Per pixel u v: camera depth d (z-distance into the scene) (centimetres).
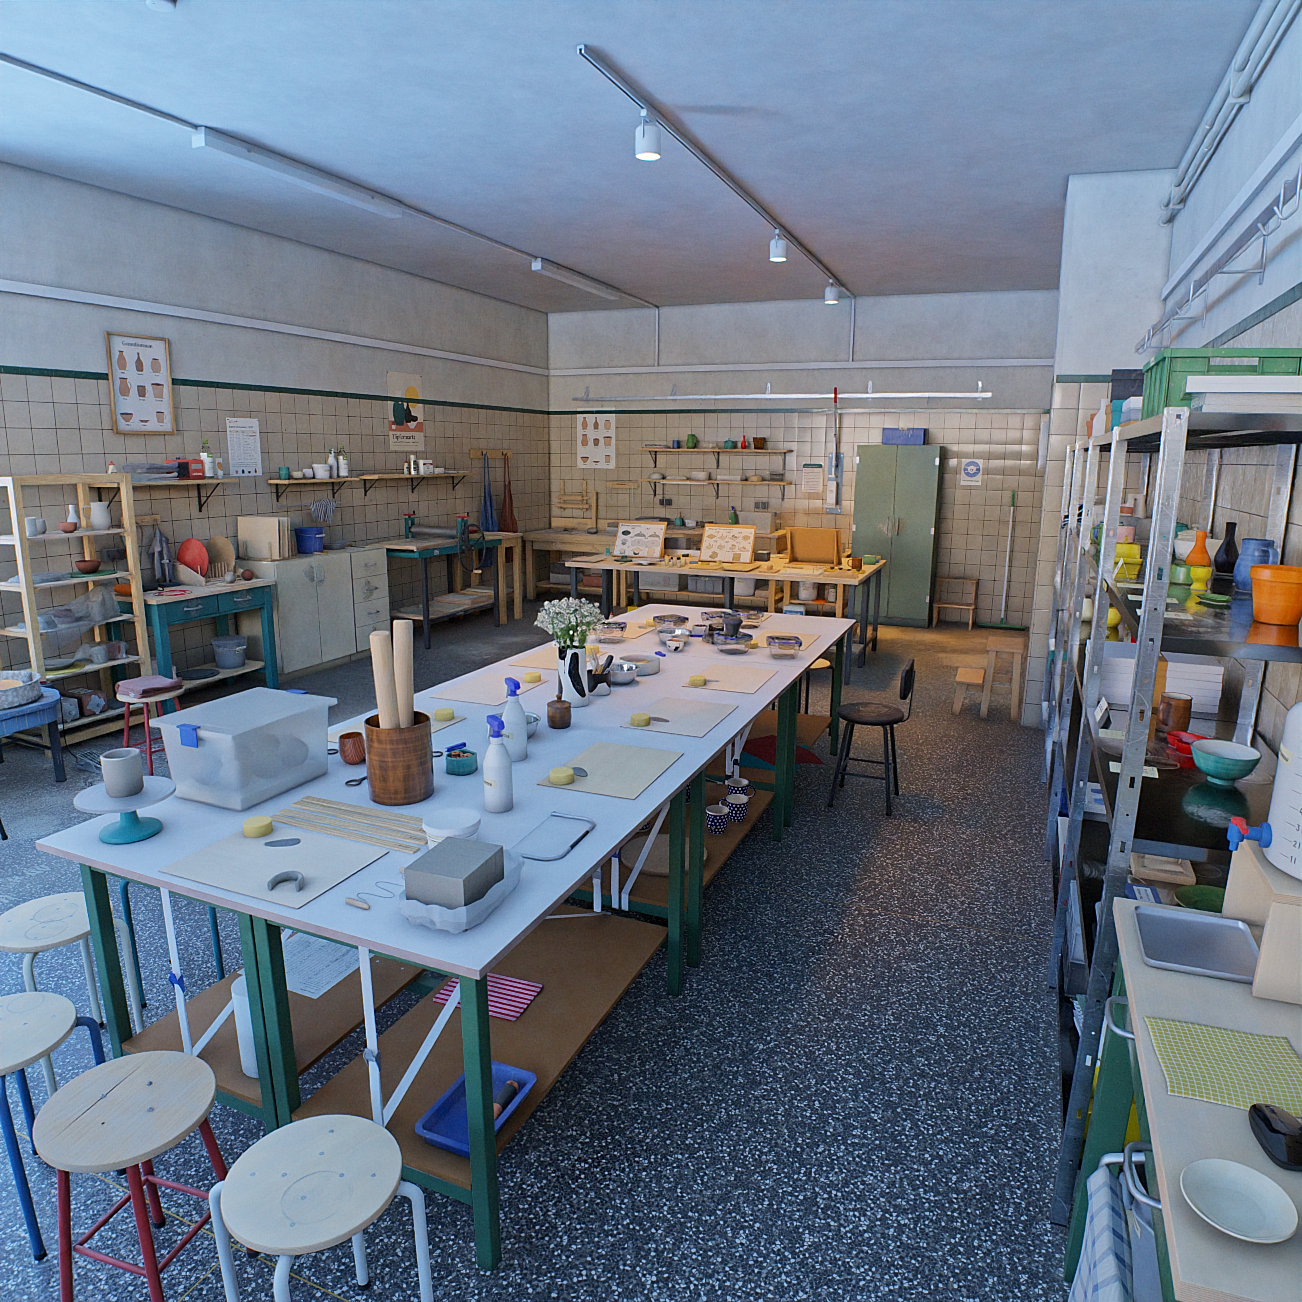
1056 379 513.0
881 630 870.2
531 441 1020.8
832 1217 193.6
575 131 439.6
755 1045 253.5
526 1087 198.9
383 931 166.3
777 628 465.8
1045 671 542.2
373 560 721.8
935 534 874.2
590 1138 217.1
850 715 419.3
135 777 202.0
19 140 431.6
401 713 232.2
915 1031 259.7
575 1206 196.3
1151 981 137.4
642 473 1020.9
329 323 709.3
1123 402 294.2
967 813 422.4
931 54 344.9
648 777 247.7
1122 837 169.4
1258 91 289.4
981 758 500.6
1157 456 474.0
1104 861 239.0
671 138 448.8
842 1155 211.9
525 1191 200.3
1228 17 300.7
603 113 415.4
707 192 543.3
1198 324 380.3
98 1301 167.4
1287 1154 98.7
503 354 949.2
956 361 866.9
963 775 473.4
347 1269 178.3
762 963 295.6
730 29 328.5
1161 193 473.3
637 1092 233.8
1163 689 258.4
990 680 573.2
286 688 633.9
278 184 522.9
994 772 478.2
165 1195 194.8
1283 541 232.2
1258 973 131.8
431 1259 181.5
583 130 438.1
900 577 877.4
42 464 505.5
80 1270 174.0
